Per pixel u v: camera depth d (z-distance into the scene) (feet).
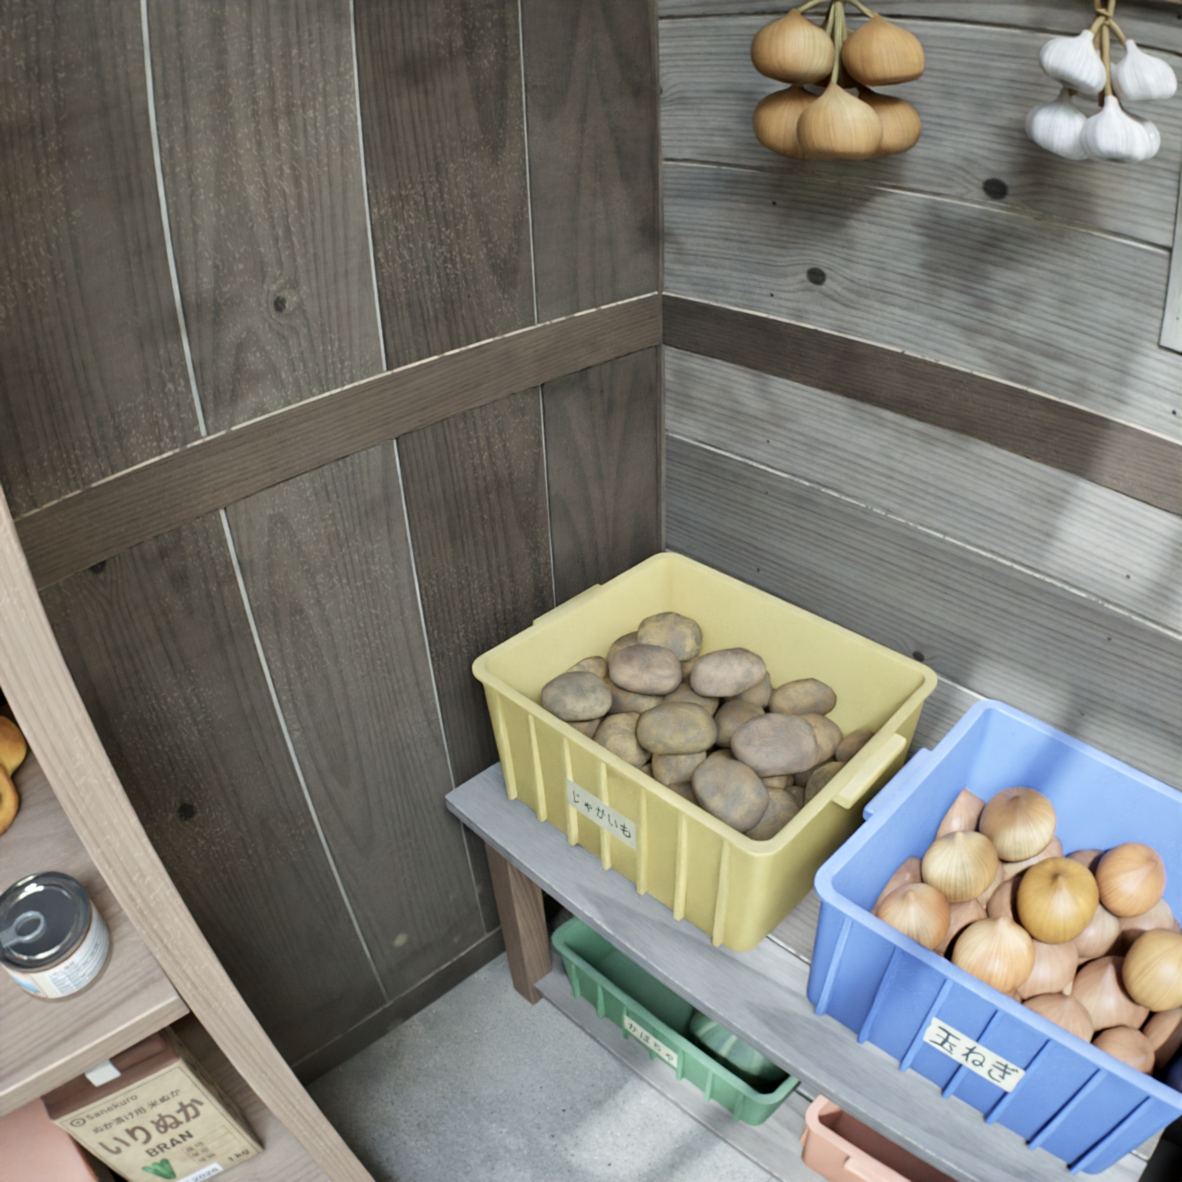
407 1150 3.397
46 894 1.415
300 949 3.342
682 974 2.684
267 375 2.420
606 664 3.564
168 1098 1.732
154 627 2.428
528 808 3.366
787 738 2.849
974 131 2.243
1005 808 2.545
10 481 1.946
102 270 1.933
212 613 2.566
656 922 2.877
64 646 2.218
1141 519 2.355
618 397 3.534
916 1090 2.216
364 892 3.505
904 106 2.147
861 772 2.616
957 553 2.941
